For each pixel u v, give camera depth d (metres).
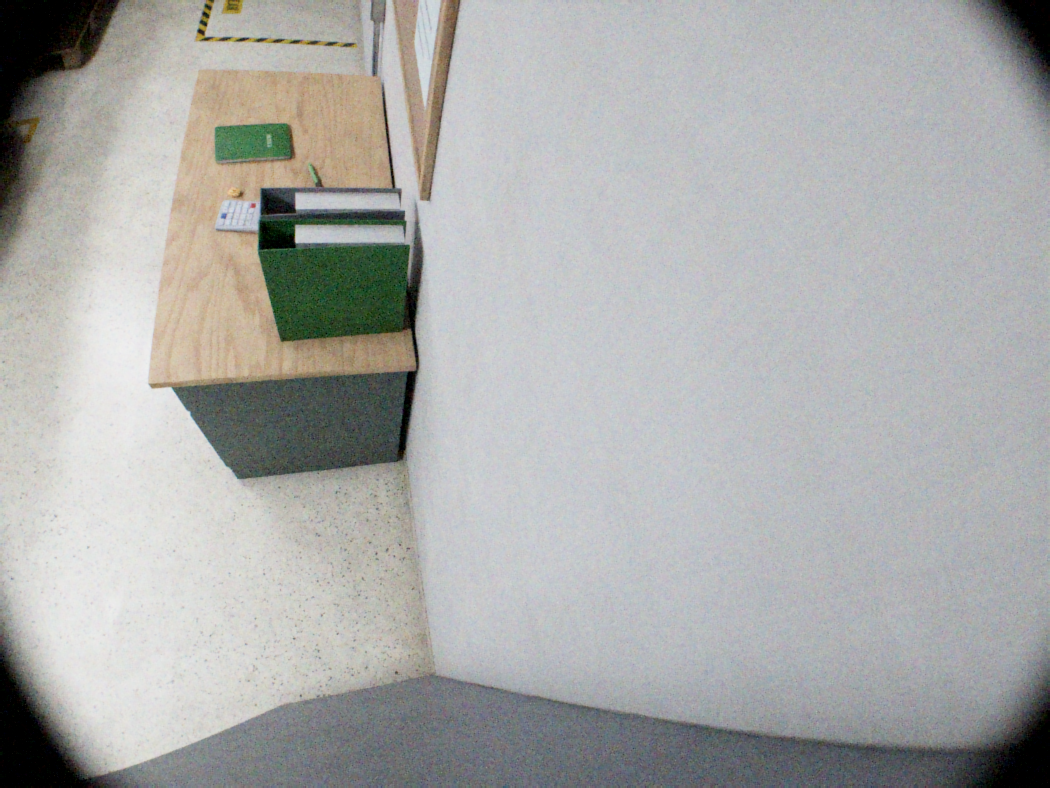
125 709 1.329
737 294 0.234
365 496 1.822
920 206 0.151
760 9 0.201
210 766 0.451
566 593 0.464
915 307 0.157
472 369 0.750
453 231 0.801
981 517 0.140
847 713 0.187
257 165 1.425
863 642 0.181
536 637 0.559
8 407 1.580
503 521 0.651
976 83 0.128
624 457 0.345
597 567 0.398
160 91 2.397
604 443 0.371
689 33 0.246
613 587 0.375
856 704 0.183
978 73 0.127
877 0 0.152
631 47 0.296
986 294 0.135
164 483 1.647
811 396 0.200
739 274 0.232
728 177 0.233
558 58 0.393
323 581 1.661
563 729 0.355
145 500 1.606
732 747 0.221
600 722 0.350
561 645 0.487
